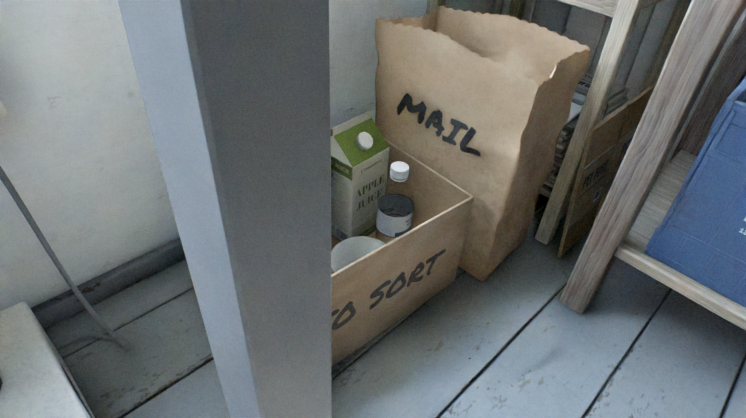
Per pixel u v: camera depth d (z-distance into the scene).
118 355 0.709
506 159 0.713
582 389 0.718
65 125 0.624
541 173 0.834
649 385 0.730
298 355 0.203
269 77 0.123
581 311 0.825
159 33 0.113
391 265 0.681
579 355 0.766
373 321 0.734
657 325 0.823
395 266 0.690
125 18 0.125
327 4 0.125
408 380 0.711
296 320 0.188
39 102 0.589
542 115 0.736
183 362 0.709
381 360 0.734
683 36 0.547
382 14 0.944
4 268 0.657
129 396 0.661
